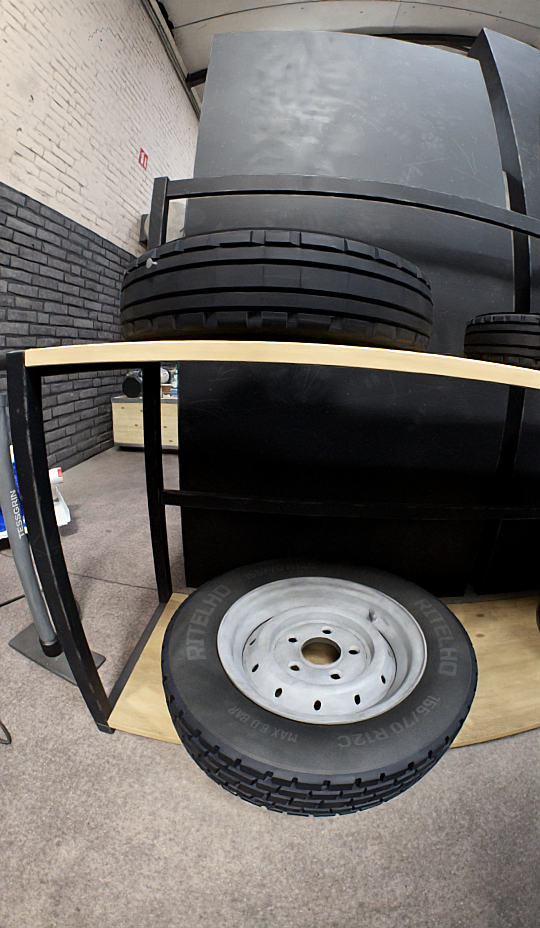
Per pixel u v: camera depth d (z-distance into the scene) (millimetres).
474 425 757
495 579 853
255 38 528
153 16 1296
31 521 342
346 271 263
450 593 872
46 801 284
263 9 1556
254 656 499
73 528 1180
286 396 776
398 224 660
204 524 866
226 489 839
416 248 670
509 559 835
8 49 544
